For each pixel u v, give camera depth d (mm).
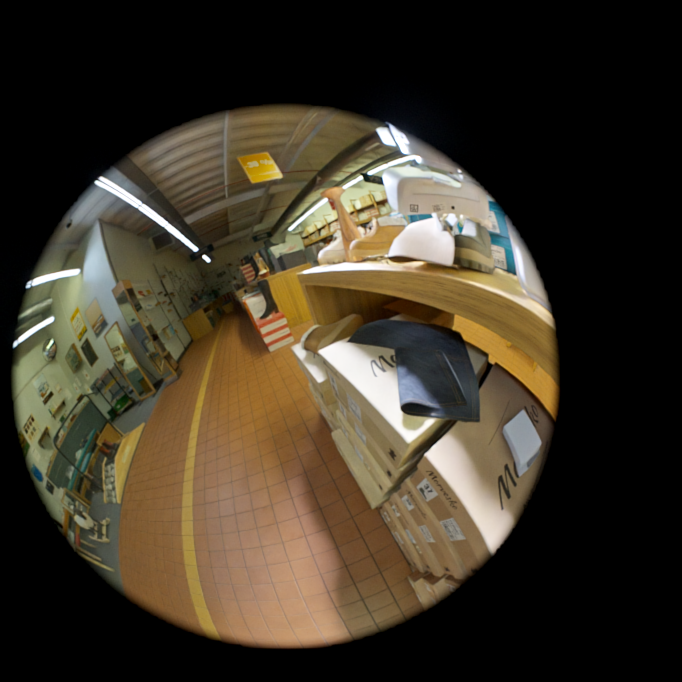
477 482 86
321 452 861
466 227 100
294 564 418
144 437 1624
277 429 1103
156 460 1223
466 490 91
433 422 181
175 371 2644
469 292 112
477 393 161
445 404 183
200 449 1181
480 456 107
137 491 943
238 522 655
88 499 822
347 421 519
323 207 6514
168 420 1716
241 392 1605
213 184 2261
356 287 375
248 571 409
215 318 5983
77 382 2120
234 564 446
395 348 311
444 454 148
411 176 52
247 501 752
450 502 107
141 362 2674
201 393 1907
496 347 675
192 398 1900
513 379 118
